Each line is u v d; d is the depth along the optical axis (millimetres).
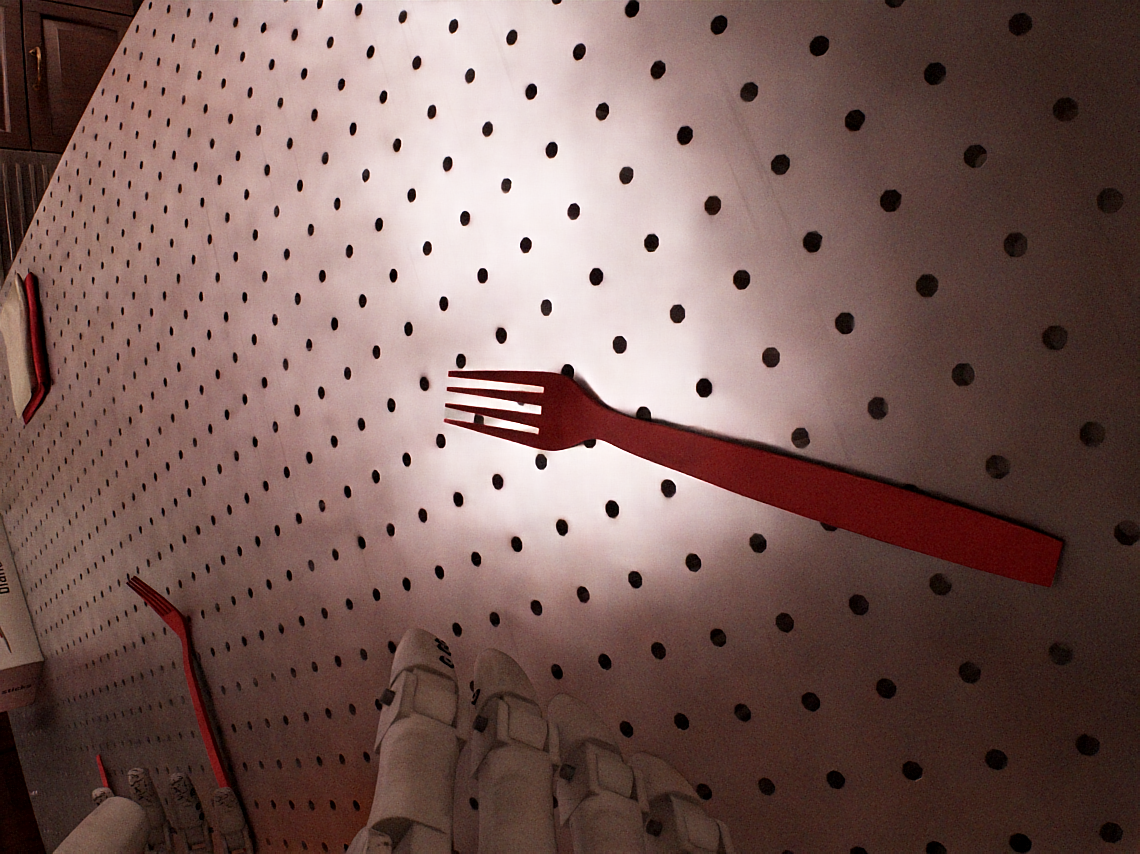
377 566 382
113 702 668
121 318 575
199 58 472
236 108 443
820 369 234
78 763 778
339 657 417
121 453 593
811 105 229
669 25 257
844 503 226
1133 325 179
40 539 777
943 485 213
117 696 658
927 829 220
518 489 317
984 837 209
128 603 612
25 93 1797
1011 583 203
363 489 384
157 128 517
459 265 330
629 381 279
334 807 434
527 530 316
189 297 494
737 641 259
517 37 300
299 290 409
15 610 832
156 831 386
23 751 967
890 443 222
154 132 520
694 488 265
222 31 451
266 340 434
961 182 203
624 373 280
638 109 268
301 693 441
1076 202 185
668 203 263
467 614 343
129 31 548
